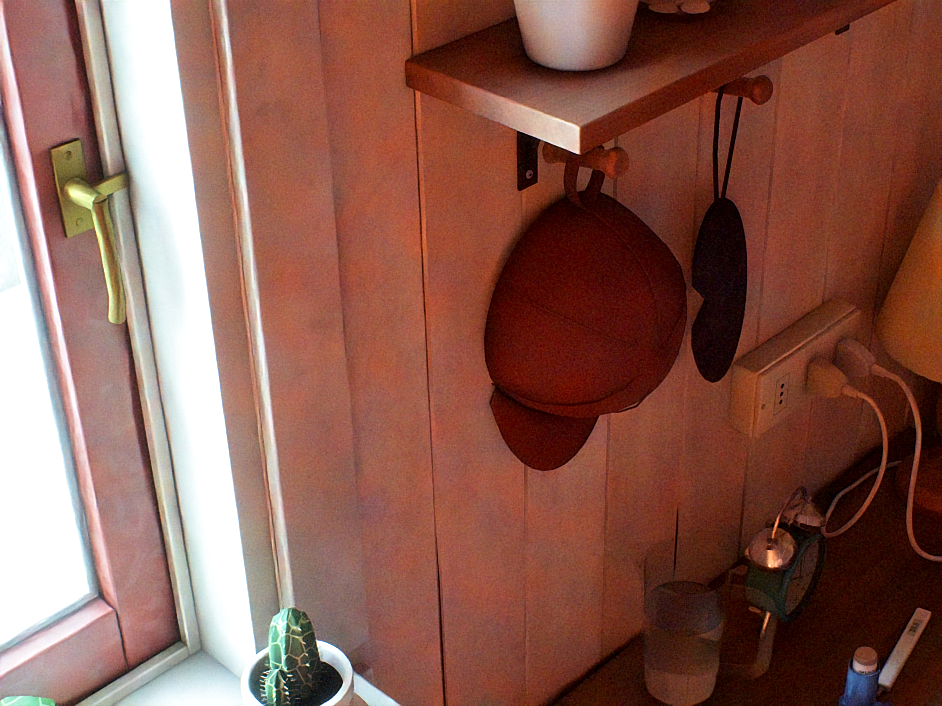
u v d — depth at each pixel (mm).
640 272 1209
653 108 1026
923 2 1563
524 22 1043
